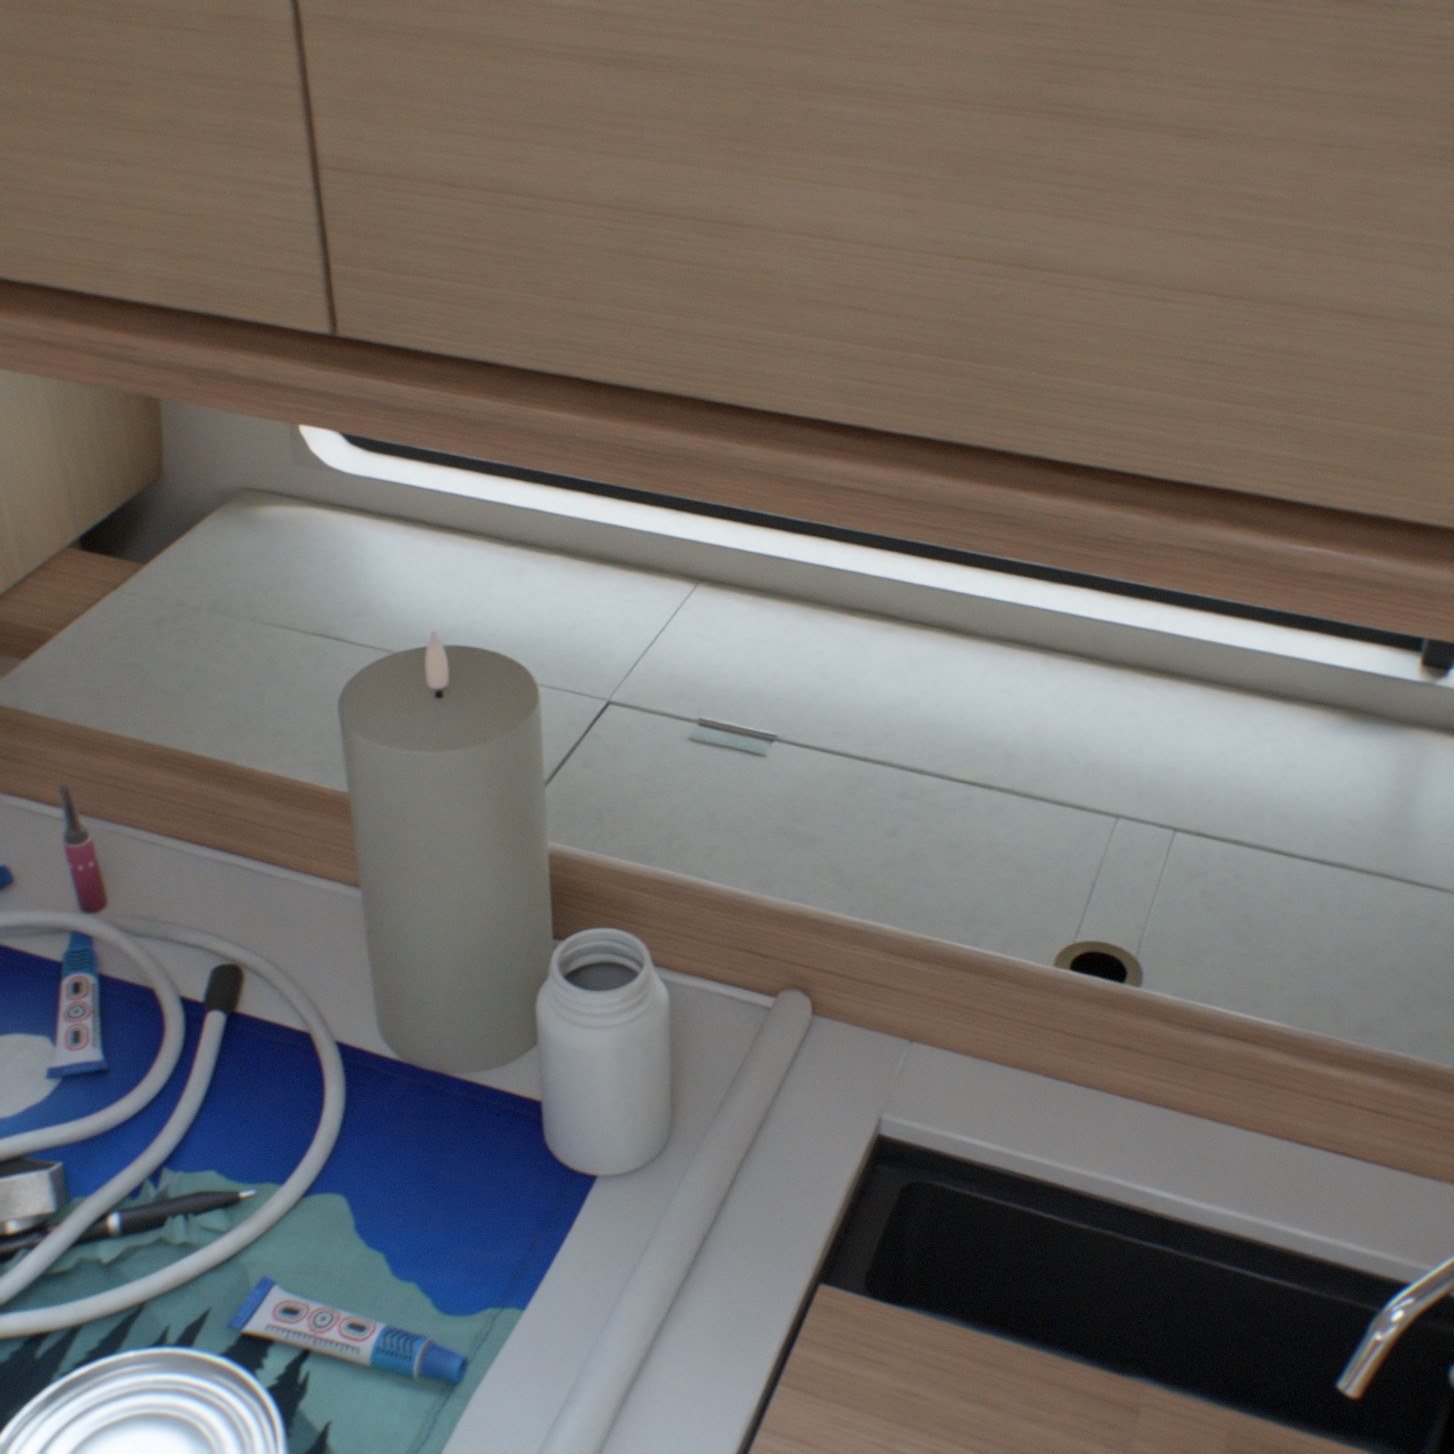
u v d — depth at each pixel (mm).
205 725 922
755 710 938
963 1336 642
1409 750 916
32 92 781
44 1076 735
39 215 814
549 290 745
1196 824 866
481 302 759
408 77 716
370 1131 713
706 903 763
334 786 883
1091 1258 714
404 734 661
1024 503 710
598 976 699
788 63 661
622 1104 674
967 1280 746
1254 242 638
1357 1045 701
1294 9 594
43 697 940
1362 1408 706
